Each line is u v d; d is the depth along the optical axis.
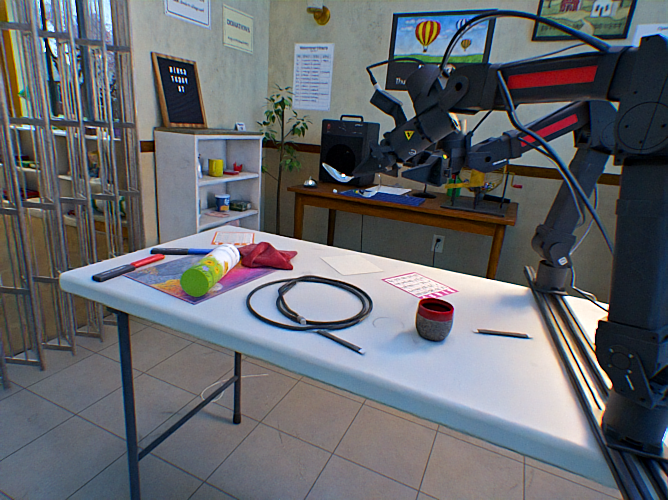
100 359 1.881
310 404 1.684
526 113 2.306
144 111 2.072
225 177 2.328
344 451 1.459
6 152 1.563
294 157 2.708
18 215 1.534
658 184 0.448
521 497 1.334
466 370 0.673
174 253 1.099
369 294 0.944
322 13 2.650
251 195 2.639
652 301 0.465
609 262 2.303
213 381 1.783
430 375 0.652
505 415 0.574
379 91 0.710
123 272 0.948
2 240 3.335
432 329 0.740
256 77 2.829
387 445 1.501
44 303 2.360
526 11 2.200
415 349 0.725
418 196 2.313
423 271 1.122
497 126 2.383
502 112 2.356
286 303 0.866
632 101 0.445
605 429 0.515
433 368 0.672
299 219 2.388
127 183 1.993
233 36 2.544
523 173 2.376
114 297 0.863
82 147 1.698
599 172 0.895
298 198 2.357
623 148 0.456
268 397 1.707
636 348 0.476
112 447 1.407
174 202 2.180
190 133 2.025
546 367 0.701
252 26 2.687
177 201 2.169
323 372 0.673
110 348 1.971
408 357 0.698
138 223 2.094
